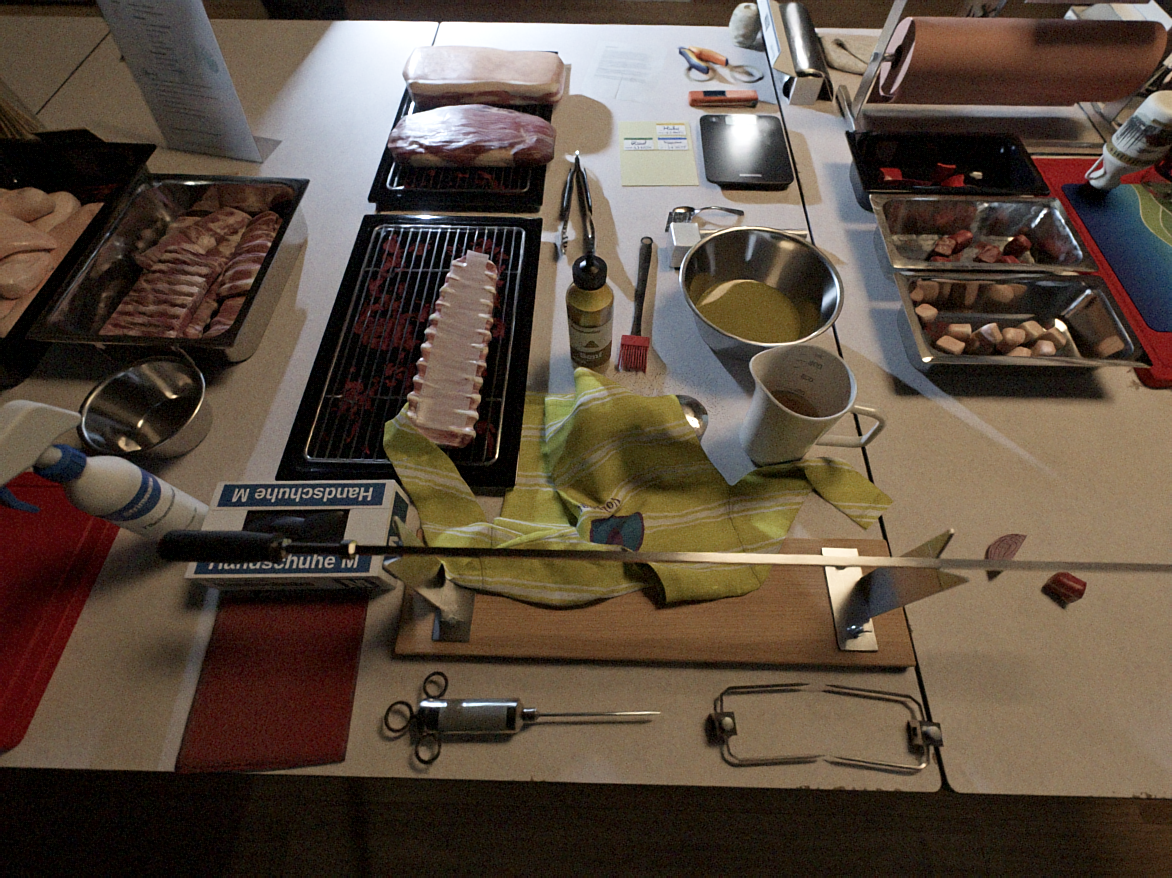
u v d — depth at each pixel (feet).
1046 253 2.942
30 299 2.712
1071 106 3.671
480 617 2.022
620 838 3.722
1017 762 1.859
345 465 2.387
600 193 3.285
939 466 2.403
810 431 2.024
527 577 2.052
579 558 1.605
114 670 1.991
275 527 2.021
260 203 3.059
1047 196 3.184
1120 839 3.728
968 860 3.669
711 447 2.446
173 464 2.397
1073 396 2.585
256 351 2.700
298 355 2.689
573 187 3.286
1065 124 3.639
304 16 8.125
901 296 2.606
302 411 2.455
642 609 2.038
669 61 4.003
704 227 3.143
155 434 2.466
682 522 2.249
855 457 2.424
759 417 2.146
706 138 3.456
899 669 2.001
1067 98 3.332
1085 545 2.231
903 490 2.347
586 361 2.502
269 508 2.072
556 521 2.265
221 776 3.890
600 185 3.321
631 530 2.132
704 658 1.956
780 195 3.281
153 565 2.179
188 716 1.894
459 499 2.284
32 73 3.901
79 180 3.306
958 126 3.625
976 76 3.182
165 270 2.755
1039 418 2.525
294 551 1.612
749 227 2.691
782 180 3.258
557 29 4.222
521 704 1.870
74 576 2.092
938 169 3.243
